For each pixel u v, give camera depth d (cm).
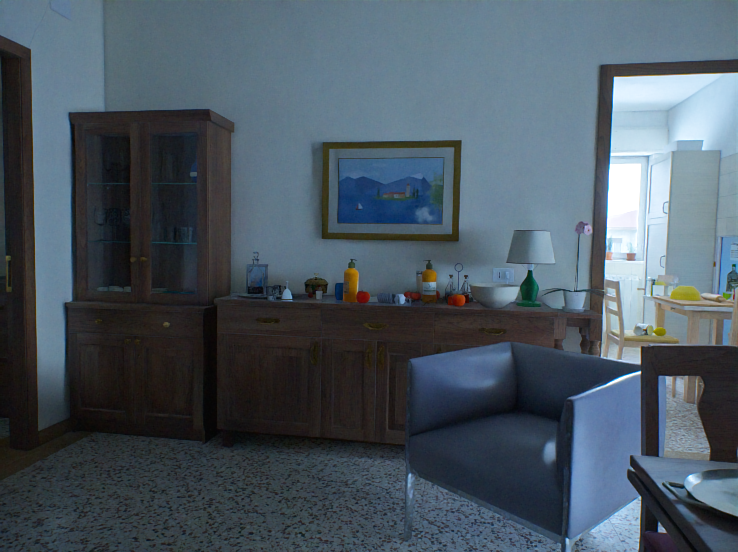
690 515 81.3
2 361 335.7
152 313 304.4
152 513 226.9
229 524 219.2
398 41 310.5
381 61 312.8
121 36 340.4
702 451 308.7
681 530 81.0
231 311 290.6
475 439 191.3
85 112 309.3
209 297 307.8
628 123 634.2
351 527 218.7
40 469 268.1
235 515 226.5
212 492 246.8
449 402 207.6
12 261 285.7
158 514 226.2
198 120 300.2
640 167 648.8
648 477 95.1
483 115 304.6
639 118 631.8
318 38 318.5
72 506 231.7
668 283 461.8
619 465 175.1
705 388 138.6
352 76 316.3
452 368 211.6
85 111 327.9
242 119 329.6
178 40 333.9
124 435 316.6
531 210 303.0
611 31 290.4
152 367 306.5
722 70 281.1
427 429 207.3
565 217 300.0
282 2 321.1
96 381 313.3
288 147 325.5
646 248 561.6
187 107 335.4
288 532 214.0
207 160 300.8
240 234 334.1
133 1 337.6
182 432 310.9
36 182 291.6
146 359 307.6
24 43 281.0
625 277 636.4
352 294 285.0
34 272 290.8
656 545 128.0
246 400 292.2
